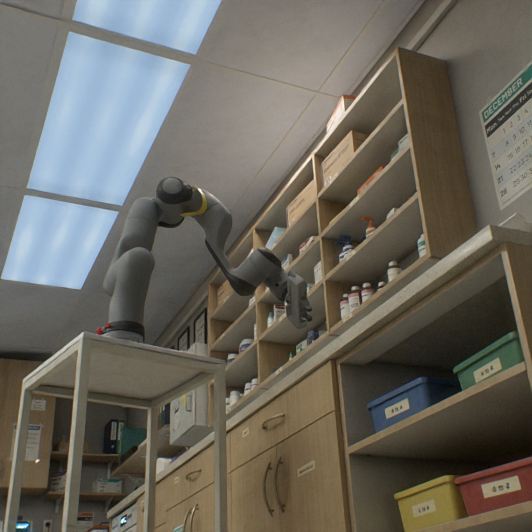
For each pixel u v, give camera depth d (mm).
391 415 1939
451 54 2923
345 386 2118
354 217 3093
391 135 2941
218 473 2120
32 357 6628
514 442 1978
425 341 2069
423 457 2097
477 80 2742
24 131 3835
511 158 2497
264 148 4037
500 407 1685
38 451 6132
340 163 3214
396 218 2702
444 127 2773
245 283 2526
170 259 5116
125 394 2489
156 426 2533
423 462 2111
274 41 3341
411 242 2867
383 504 2002
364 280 3146
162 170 4180
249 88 3608
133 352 2110
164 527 3356
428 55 3075
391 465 2065
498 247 1589
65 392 2392
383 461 2060
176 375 2347
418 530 1697
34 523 6196
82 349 2019
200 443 3049
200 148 4014
